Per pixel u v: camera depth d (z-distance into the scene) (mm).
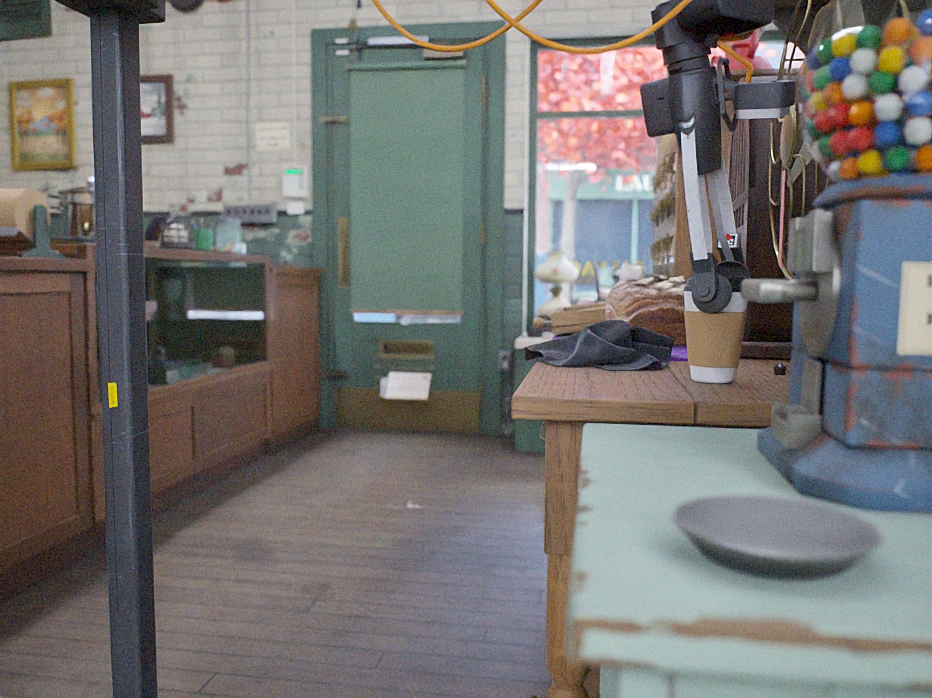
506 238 4276
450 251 4314
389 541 2616
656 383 810
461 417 4399
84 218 2942
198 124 4502
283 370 3967
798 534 382
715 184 805
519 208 4253
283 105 4412
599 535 391
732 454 574
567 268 4171
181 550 2511
